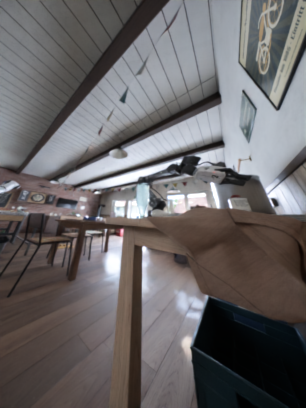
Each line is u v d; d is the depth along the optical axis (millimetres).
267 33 436
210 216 270
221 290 211
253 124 789
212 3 859
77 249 1279
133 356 312
